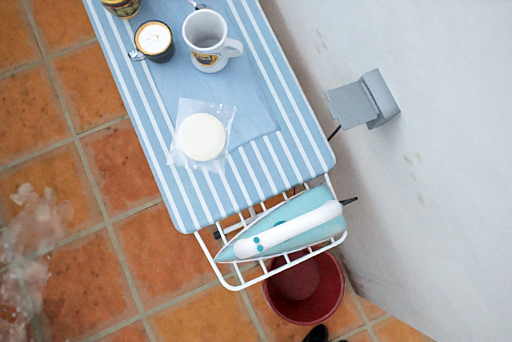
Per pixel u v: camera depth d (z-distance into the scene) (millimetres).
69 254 1649
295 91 871
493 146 469
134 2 847
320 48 862
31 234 1663
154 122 854
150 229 1673
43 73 1799
